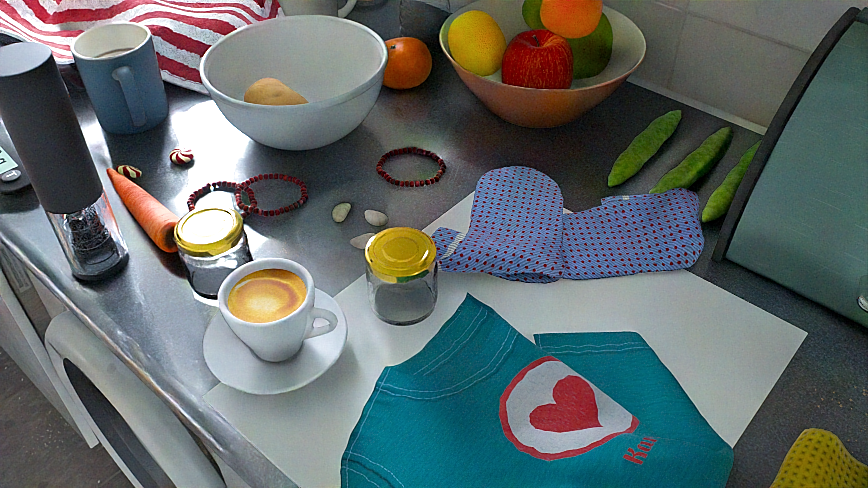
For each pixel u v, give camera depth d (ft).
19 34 2.838
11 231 2.283
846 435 1.726
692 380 1.836
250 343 1.757
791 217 1.963
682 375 1.847
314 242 2.230
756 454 1.694
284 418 1.766
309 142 2.418
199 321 2.005
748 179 2.001
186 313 2.026
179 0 3.155
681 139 2.602
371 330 1.964
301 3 2.968
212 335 1.884
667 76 2.782
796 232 1.965
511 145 2.582
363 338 1.944
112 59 2.435
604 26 2.559
